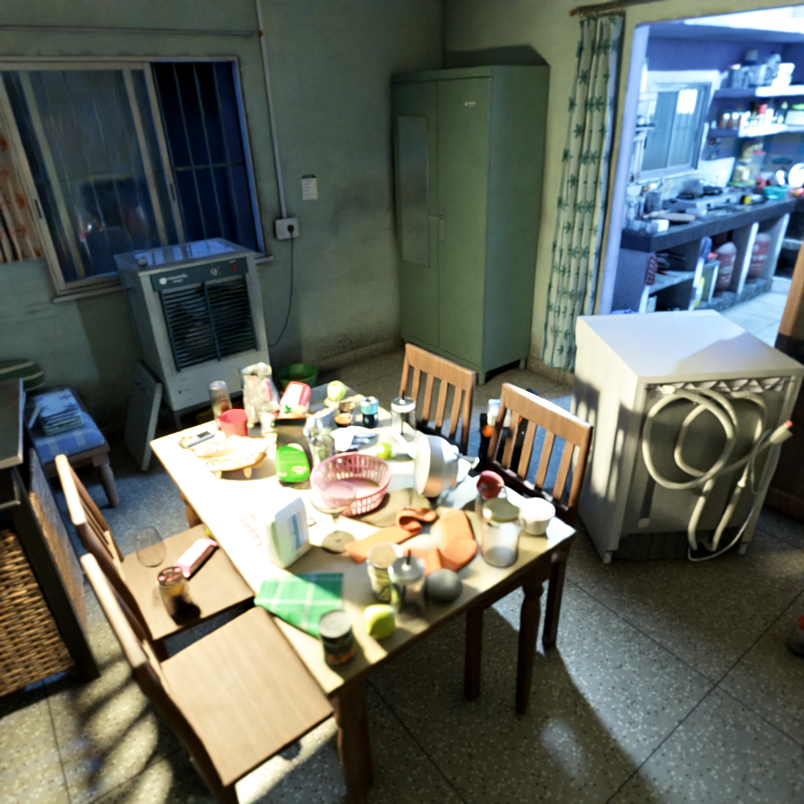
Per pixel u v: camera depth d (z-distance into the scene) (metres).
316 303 3.994
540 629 2.136
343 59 3.500
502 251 3.586
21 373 2.907
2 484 1.609
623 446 2.155
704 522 2.335
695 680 1.928
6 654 1.813
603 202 3.234
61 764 1.751
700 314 2.534
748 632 2.089
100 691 1.969
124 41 2.815
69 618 1.872
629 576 2.353
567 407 3.633
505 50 3.503
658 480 2.183
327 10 3.340
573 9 3.008
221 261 2.926
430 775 1.688
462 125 3.328
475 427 3.455
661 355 2.155
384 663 1.186
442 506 1.605
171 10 2.885
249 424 2.055
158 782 1.695
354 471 1.727
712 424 2.115
